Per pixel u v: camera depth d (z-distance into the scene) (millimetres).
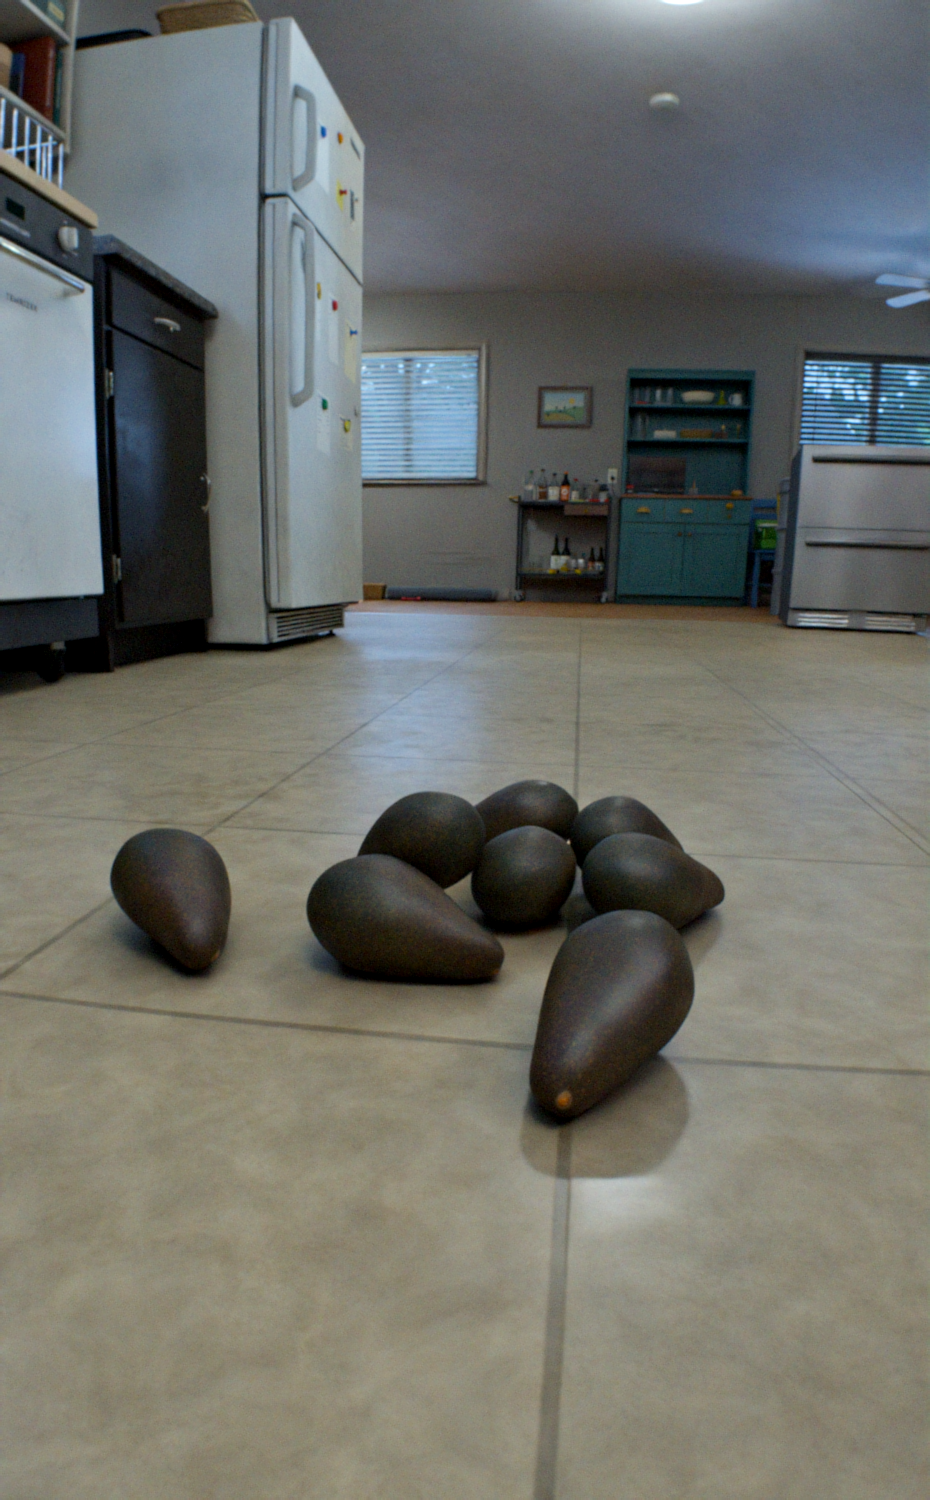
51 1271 252
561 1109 330
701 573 6441
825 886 606
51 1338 226
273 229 2011
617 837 505
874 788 896
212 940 450
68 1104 340
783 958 490
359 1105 348
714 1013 427
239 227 2016
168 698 1437
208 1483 187
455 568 7110
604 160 4226
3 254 1229
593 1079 332
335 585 2613
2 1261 254
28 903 549
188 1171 304
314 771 930
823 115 3586
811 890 598
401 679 1746
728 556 6385
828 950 500
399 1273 260
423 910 447
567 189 4609
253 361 2093
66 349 1428
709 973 470
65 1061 371
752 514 6626
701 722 1287
